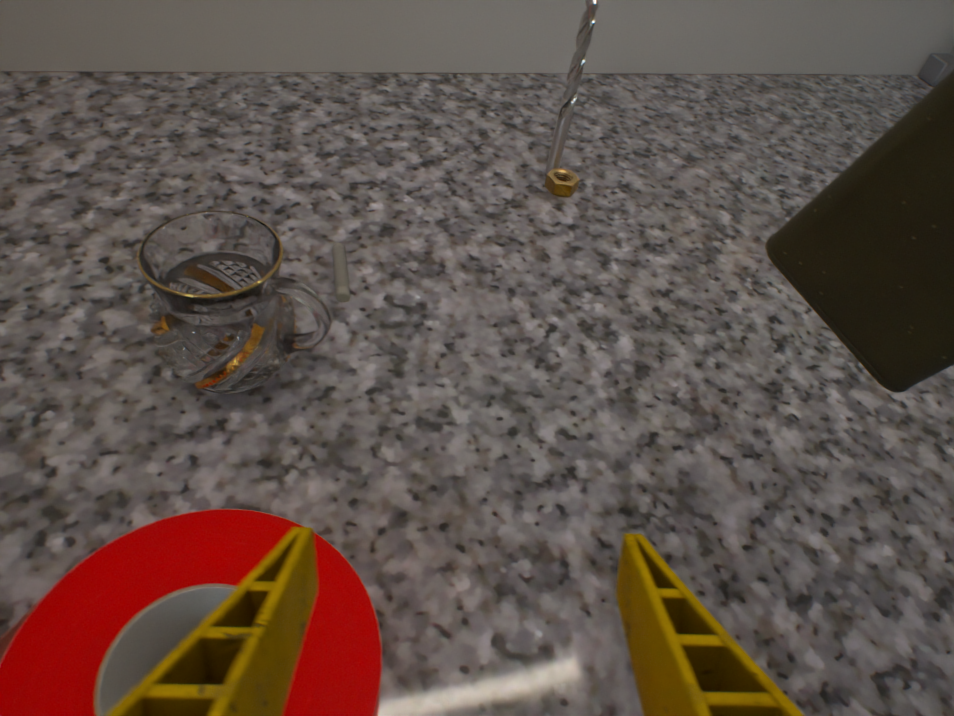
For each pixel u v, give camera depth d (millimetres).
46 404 332
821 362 436
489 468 344
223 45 558
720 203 548
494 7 601
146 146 487
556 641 290
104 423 330
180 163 479
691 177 569
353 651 223
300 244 439
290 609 122
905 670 304
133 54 544
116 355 358
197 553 237
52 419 327
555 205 512
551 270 459
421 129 558
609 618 300
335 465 333
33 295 378
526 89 634
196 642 104
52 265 395
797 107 695
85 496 303
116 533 294
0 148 461
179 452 325
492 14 605
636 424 378
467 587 300
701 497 351
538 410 375
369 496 324
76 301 379
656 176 562
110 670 214
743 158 605
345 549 304
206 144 499
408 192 496
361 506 320
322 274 423
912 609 325
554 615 298
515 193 515
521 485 340
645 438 372
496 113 594
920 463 389
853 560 339
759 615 312
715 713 95
